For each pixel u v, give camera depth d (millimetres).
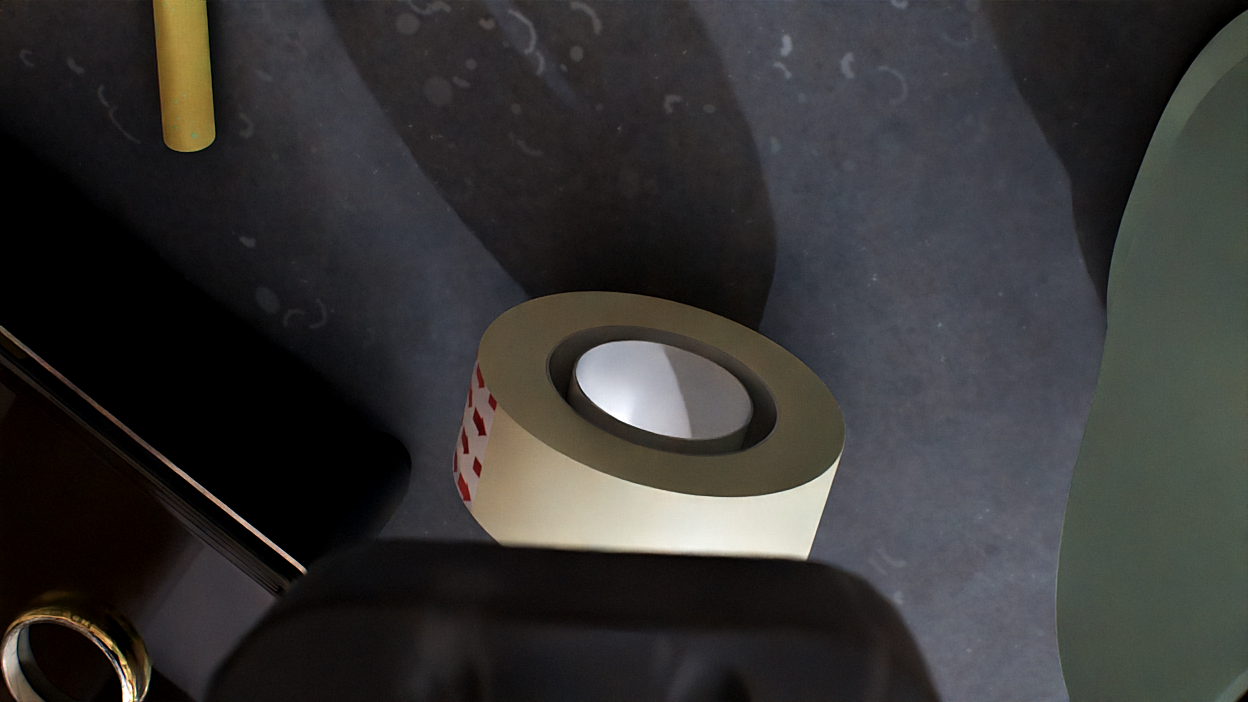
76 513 364
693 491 333
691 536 336
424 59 373
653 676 145
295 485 377
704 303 379
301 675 145
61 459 360
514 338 357
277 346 403
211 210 394
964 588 389
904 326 371
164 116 380
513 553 166
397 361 398
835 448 352
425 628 145
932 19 349
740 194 369
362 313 395
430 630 145
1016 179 356
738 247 373
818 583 159
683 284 378
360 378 401
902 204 363
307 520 373
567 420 341
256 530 364
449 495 406
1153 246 295
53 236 396
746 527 338
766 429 361
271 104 383
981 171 357
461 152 378
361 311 395
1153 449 247
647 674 145
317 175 387
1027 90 350
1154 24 341
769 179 367
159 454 363
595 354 362
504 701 145
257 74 381
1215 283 256
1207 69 332
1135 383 261
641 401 371
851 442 382
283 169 388
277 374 396
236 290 400
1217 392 243
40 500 365
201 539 360
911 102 355
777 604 151
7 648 374
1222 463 236
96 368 368
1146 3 340
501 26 367
